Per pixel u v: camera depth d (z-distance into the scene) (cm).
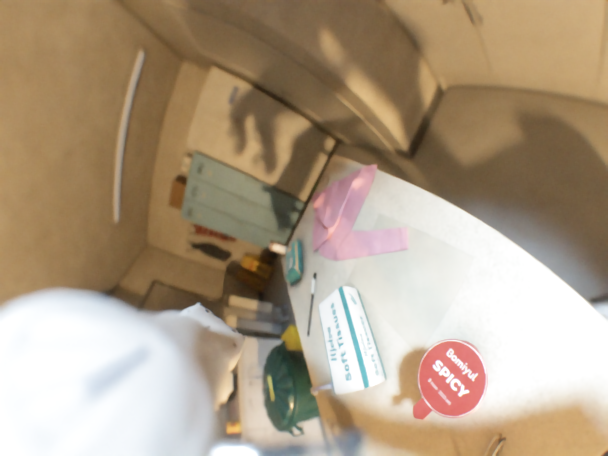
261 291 329.5
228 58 114.4
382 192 47.1
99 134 80.0
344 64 73.3
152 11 49.9
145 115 137.1
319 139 212.2
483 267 19.9
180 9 50.6
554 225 26.8
